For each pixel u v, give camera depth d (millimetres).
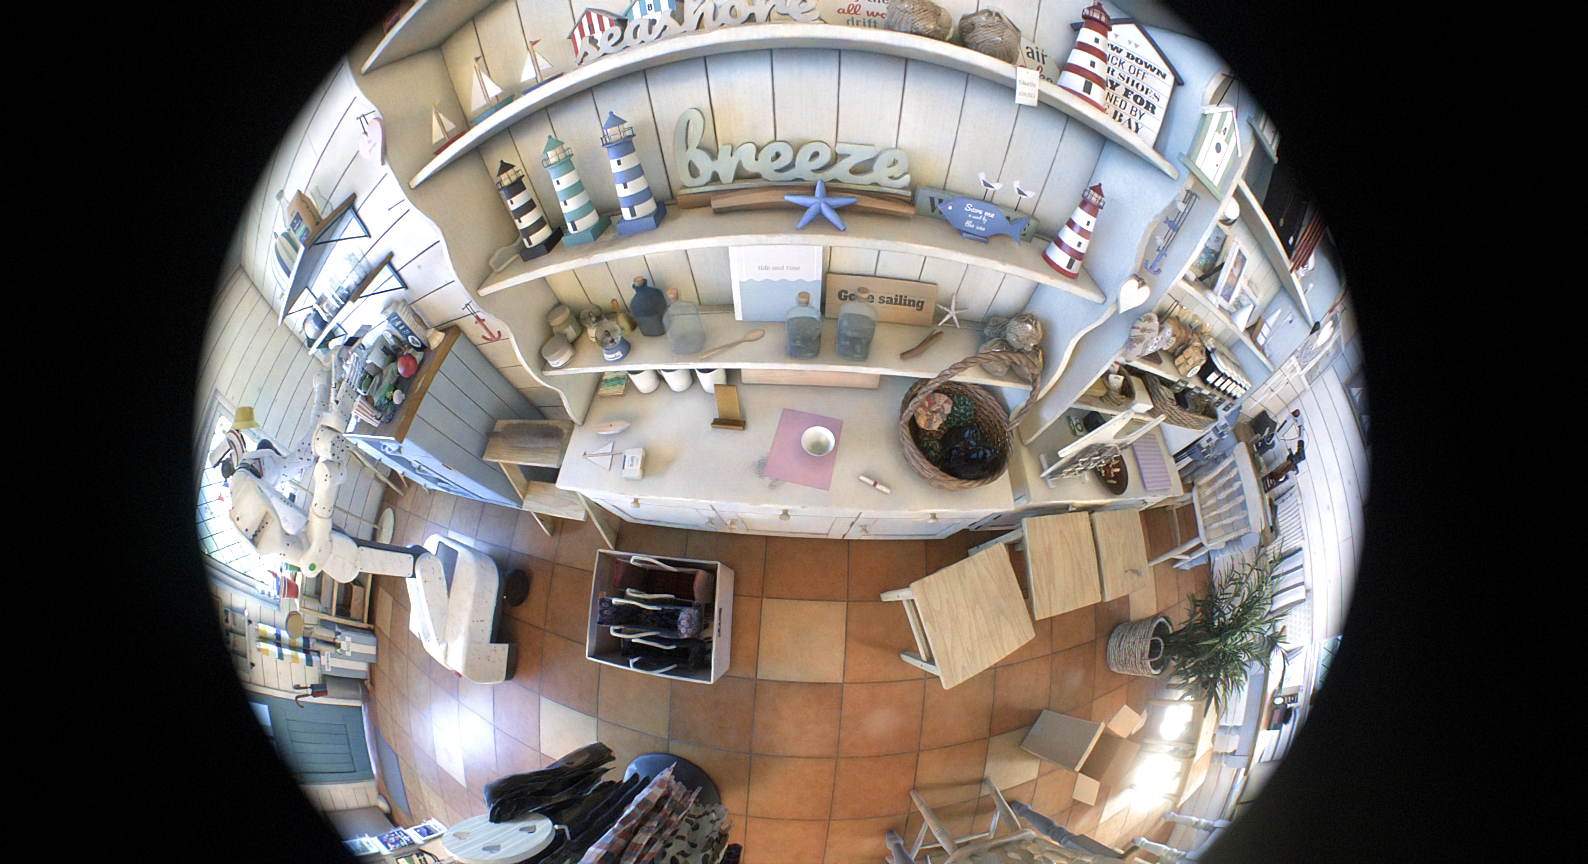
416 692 820
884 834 696
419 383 652
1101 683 858
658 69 271
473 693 921
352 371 366
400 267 486
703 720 992
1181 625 841
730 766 898
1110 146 221
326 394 386
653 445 896
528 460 933
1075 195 360
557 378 792
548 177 420
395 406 622
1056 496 805
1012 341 580
